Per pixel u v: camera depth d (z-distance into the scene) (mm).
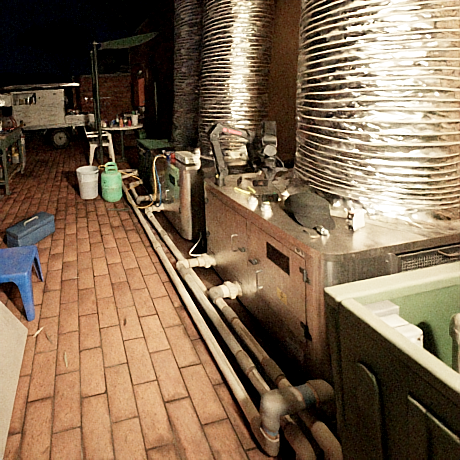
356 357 651
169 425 983
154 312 1494
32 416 1035
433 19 1067
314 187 1440
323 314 1003
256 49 2311
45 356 1275
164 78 5943
